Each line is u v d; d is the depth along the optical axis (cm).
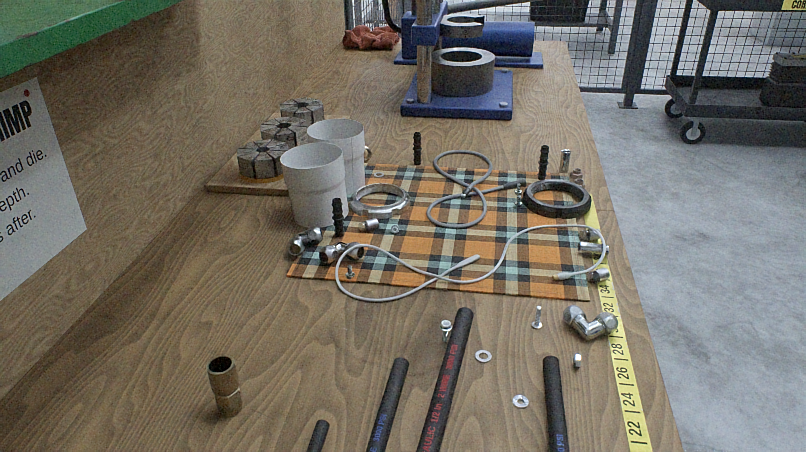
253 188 98.7
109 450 56.2
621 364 64.4
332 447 56.0
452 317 71.6
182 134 94.1
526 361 65.1
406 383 62.7
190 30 94.4
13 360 63.0
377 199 96.4
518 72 153.5
